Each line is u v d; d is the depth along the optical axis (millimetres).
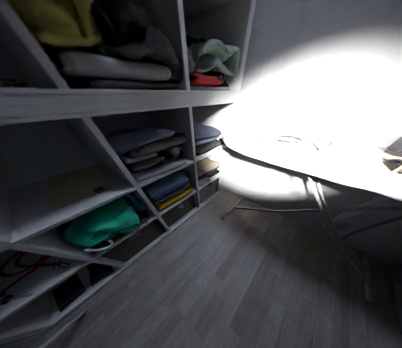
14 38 216
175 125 611
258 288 719
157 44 284
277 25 491
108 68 287
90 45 272
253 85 661
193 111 898
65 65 252
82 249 551
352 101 497
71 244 518
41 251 387
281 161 456
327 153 457
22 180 509
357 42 414
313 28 447
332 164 388
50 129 490
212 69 540
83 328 598
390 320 618
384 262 818
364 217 739
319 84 521
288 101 616
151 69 345
